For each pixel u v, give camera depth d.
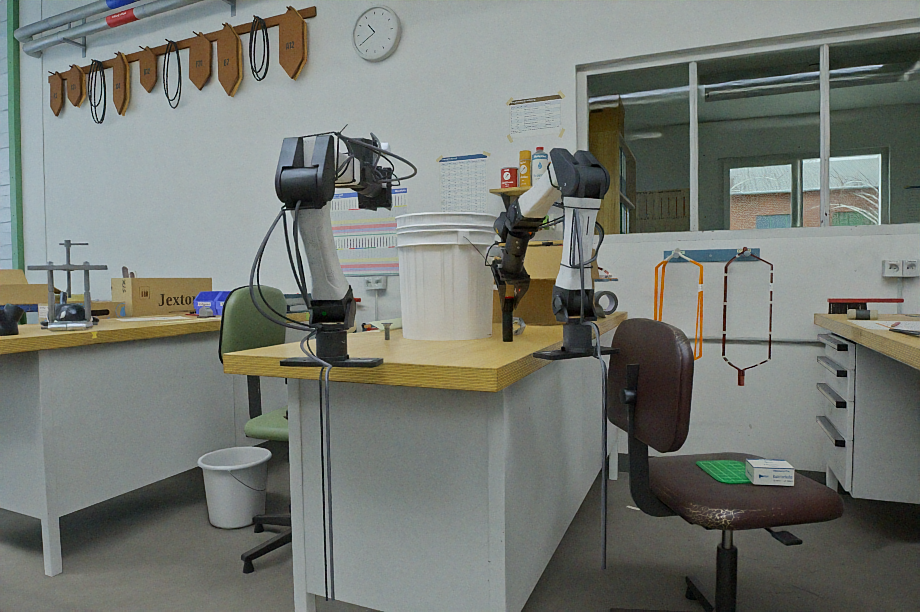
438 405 1.339
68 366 2.036
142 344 2.316
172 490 2.829
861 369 2.068
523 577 1.433
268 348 1.474
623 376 1.549
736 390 2.811
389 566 1.410
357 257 3.628
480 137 3.276
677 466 1.581
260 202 3.914
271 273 3.901
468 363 1.168
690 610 1.746
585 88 3.077
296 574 1.520
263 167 3.892
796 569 1.973
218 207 4.064
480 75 3.260
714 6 2.773
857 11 2.540
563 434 1.823
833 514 1.320
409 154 3.456
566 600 1.821
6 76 5.032
